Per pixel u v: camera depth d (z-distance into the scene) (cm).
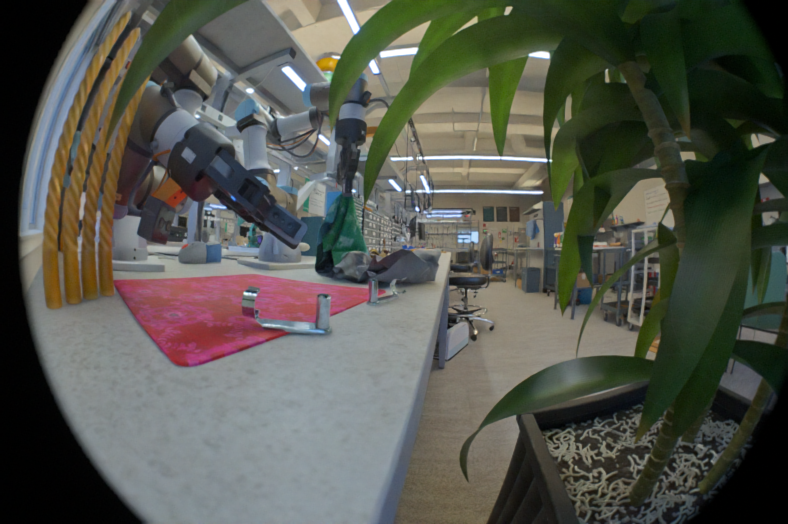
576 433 25.0
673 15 5.3
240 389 6.8
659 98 17.6
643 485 7.1
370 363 11.6
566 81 19.9
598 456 17.9
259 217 18.7
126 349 5.1
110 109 7.4
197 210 67.5
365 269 42.3
